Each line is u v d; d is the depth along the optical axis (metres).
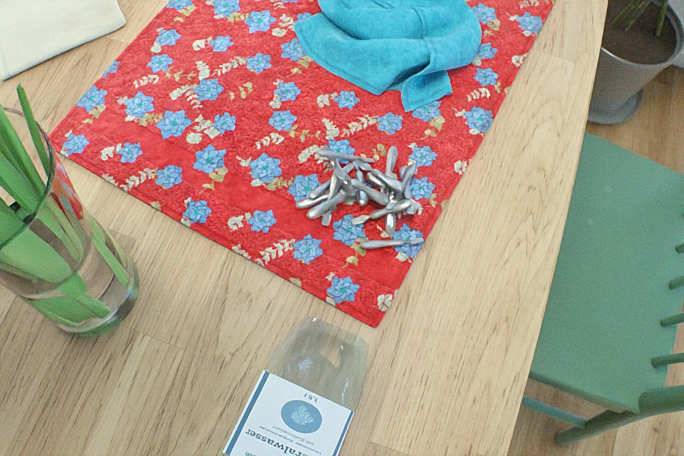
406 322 0.550
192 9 0.679
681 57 1.547
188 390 0.526
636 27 1.326
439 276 0.567
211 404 0.521
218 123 0.620
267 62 0.650
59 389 0.523
